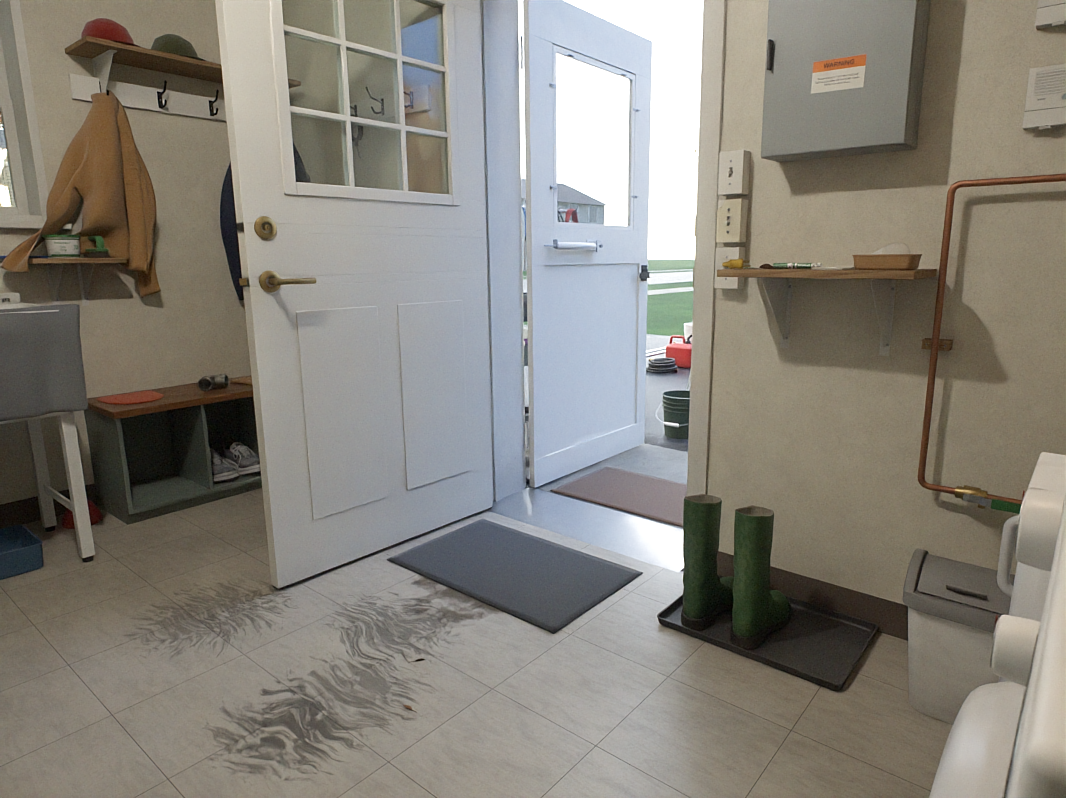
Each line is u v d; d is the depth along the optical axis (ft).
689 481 7.005
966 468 5.406
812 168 5.796
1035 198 4.858
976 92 4.982
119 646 5.898
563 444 10.225
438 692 5.246
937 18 5.063
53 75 8.333
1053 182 4.779
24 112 8.219
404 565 7.375
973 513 5.424
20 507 8.584
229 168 9.960
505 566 7.336
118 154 8.627
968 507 5.440
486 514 8.872
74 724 4.910
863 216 5.599
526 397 16.243
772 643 5.853
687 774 4.398
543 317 9.443
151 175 9.300
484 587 6.872
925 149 5.244
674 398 12.296
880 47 4.978
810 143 5.393
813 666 5.521
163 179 9.422
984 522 5.384
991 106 4.938
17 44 8.033
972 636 4.604
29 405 6.816
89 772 4.449
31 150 8.277
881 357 5.680
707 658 5.664
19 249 8.009
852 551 6.089
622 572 7.177
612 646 5.849
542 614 6.345
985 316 5.163
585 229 9.950
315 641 5.956
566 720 4.919
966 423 5.356
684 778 4.364
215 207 10.007
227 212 9.932
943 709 4.848
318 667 5.577
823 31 5.206
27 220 8.303
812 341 6.025
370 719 4.944
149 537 8.206
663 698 5.156
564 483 10.075
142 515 8.720
